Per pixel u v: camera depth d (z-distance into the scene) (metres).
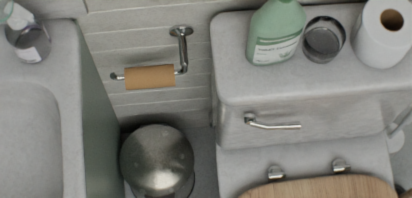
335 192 1.430
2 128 1.218
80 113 1.094
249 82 1.138
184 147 1.652
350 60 1.154
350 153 1.512
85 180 1.065
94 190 1.199
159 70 1.293
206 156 1.925
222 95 1.133
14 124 1.219
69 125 1.083
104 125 1.467
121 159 1.648
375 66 1.140
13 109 1.212
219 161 1.503
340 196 1.426
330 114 1.286
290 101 1.157
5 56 1.124
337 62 1.153
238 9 1.218
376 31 1.067
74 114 1.089
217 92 1.139
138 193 1.692
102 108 1.460
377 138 1.525
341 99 1.193
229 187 1.482
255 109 1.197
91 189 1.162
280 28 1.004
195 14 1.221
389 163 1.505
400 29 1.069
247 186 1.483
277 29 1.005
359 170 1.498
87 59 1.280
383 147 1.517
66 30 1.142
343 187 1.435
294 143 1.498
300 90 1.135
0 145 1.209
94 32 1.250
